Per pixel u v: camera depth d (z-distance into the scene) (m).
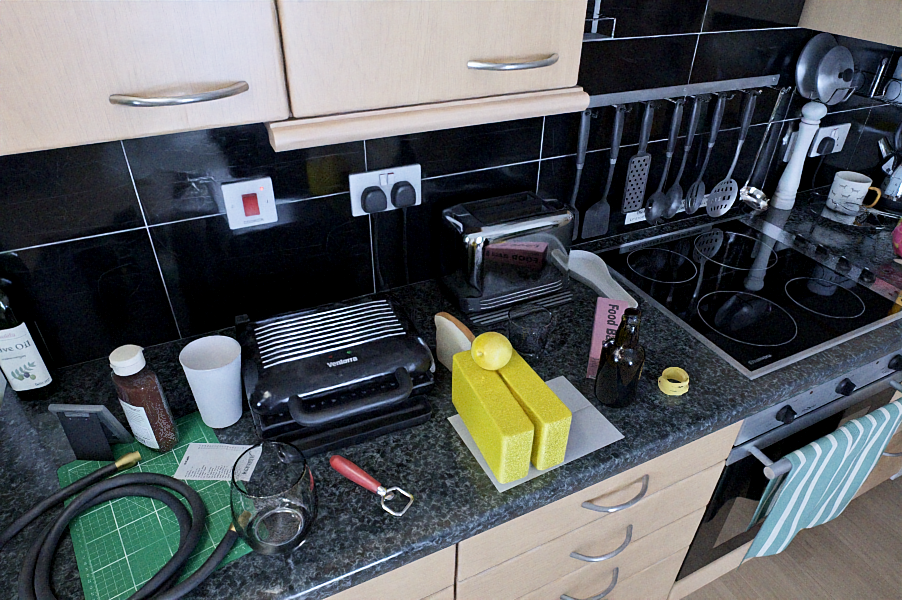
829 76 1.433
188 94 0.631
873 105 1.720
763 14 1.345
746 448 1.147
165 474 0.855
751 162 1.604
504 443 0.806
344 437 0.924
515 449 0.817
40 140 0.592
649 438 0.935
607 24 1.177
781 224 1.594
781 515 1.253
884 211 1.665
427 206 1.215
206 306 1.113
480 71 0.769
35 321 0.985
